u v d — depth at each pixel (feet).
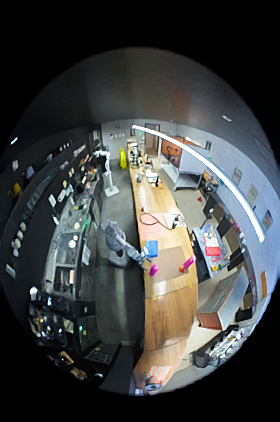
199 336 2.879
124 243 2.849
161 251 3.887
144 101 2.378
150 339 1.899
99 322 4.072
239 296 2.022
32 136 0.882
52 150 3.387
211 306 3.069
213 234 5.130
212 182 8.886
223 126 1.780
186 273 3.261
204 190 11.269
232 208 7.132
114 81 0.695
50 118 0.930
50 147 3.106
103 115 4.864
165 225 4.667
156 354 1.453
